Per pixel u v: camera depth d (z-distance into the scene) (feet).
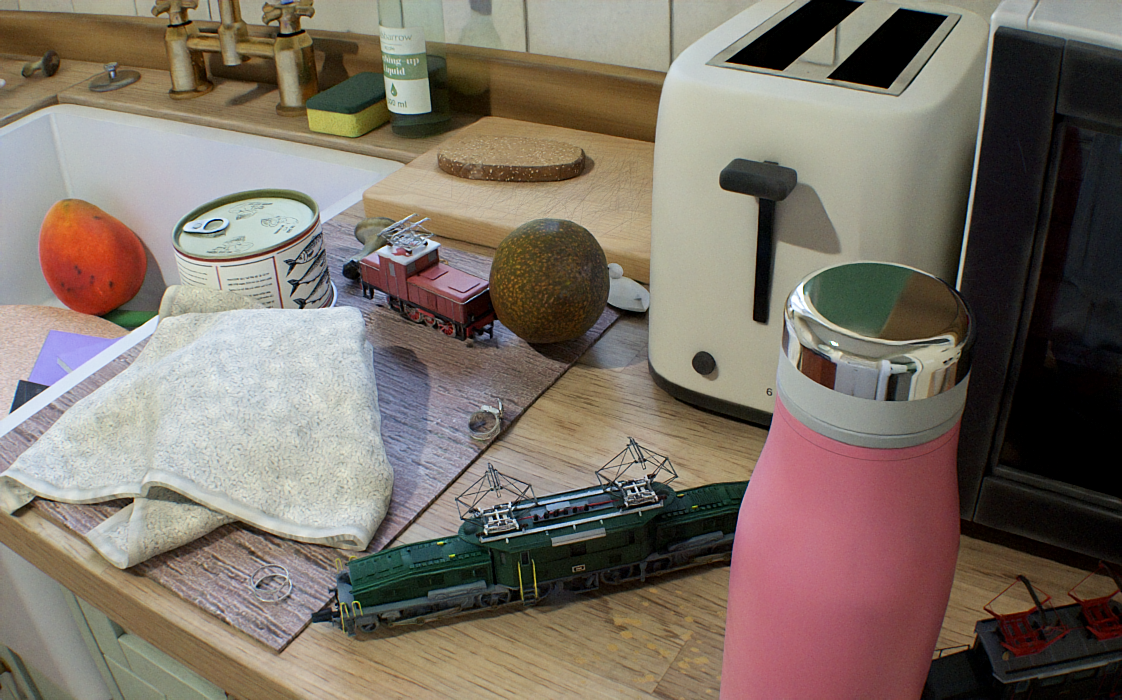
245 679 1.529
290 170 3.289
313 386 1.854
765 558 0.993
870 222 1.635
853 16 2.027
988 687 1.280
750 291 1.792
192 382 1.838
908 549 0.933
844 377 0.860
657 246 1.884
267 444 1.766
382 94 3.296
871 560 0.933
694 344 1.906
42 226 3.739
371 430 1.804
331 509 1.734
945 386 0.861
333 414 1.820
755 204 1.711
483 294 2.165
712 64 1.766
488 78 3.293
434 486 1.829
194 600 1.600
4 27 4.570
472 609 1.566
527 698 1.442
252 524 1.700
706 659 1.487
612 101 3.107
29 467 1.815
